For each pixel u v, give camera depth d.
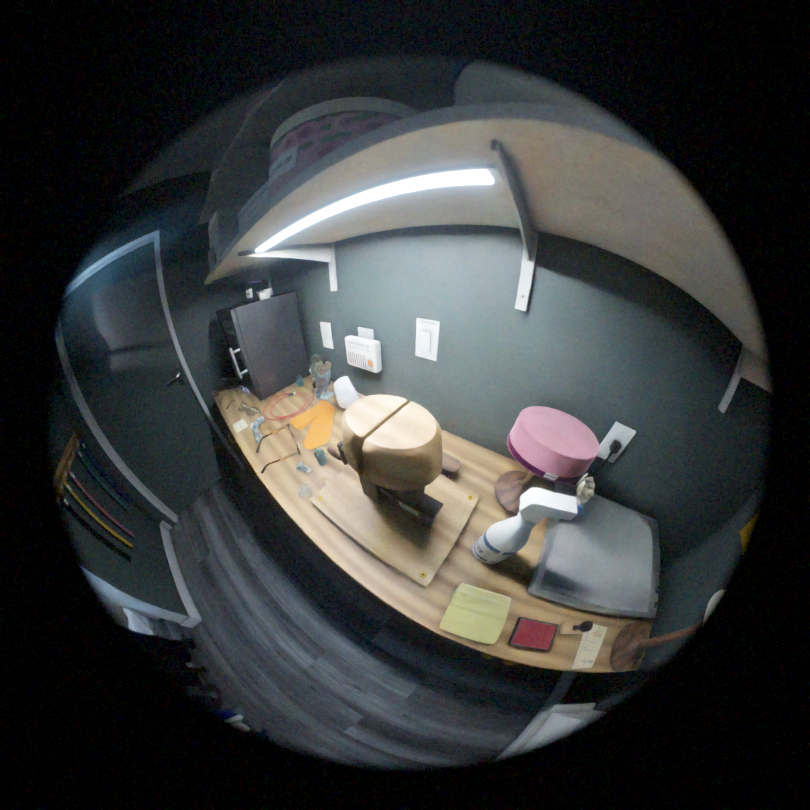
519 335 0.414
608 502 0.401
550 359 0.397
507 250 0.325
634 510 0.375
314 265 0.638
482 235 0.332
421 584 0.314
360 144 0.075
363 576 0.337
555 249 0.267
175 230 0.379
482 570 0.345
